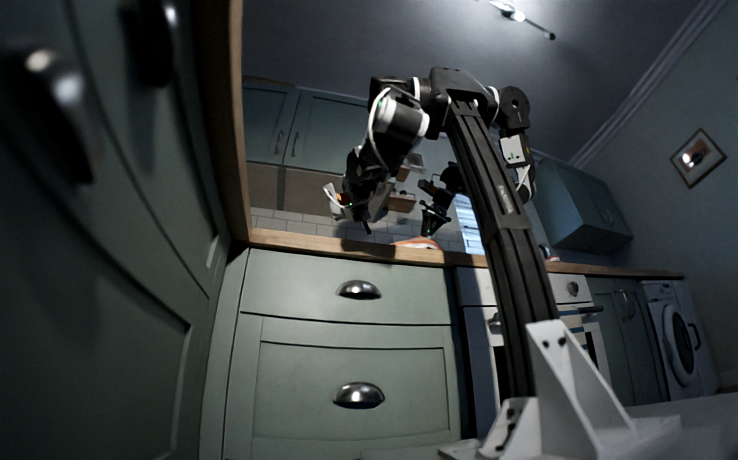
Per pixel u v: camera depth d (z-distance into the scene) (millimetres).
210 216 421
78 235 128
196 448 324
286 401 443
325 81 1850
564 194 1629
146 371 219
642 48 1179
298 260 601
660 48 1106
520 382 271
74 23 76
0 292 63
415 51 1633
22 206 78
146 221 210
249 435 385
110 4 95
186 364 321
